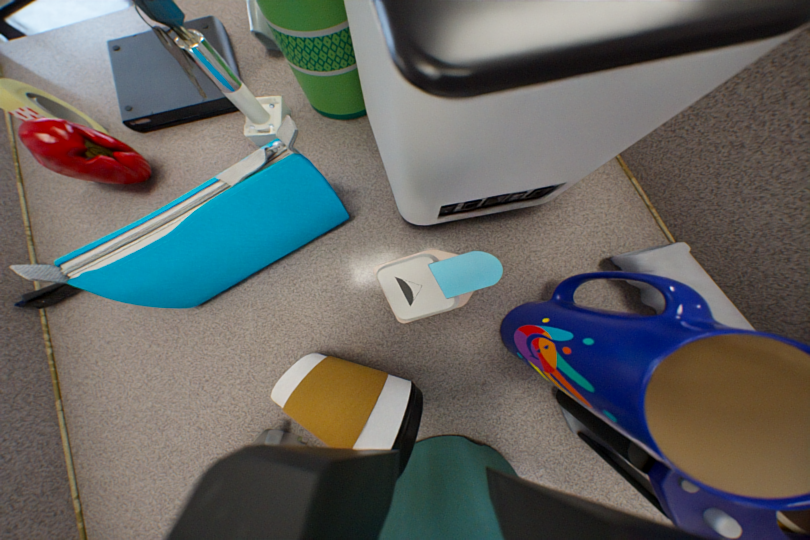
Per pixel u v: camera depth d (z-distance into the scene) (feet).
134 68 0.633
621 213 0.556
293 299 0.572
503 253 0.558
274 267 0.586
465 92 0.175
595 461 0.488
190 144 0.649
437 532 0.307
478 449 0.468
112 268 0.393
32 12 1.837
